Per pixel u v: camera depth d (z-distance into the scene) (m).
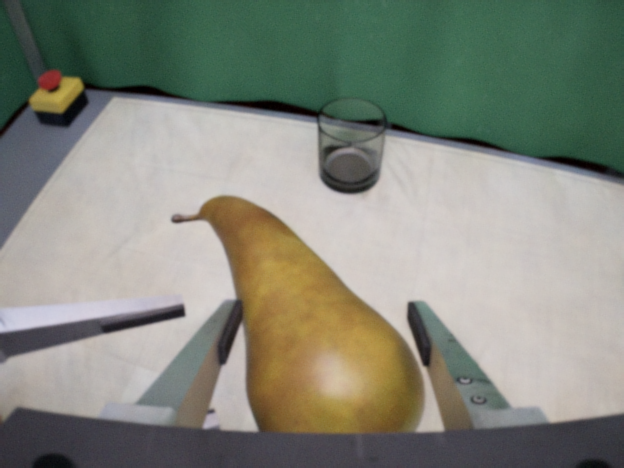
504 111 0.640
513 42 0.559
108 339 0.509
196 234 0.596
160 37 0.693
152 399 0.099
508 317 0.516
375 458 0.066
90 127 0.733
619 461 0.059
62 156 0.696
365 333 0.149
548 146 0.655
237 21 0.641
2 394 0.463
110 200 0.634
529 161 0.666
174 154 0.685
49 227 0.608
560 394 0.457
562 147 0.659
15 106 0.776
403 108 0.689
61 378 0.479
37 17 0.705
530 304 0.524
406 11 0.572
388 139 0.694
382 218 0.605
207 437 0.070
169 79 0.755
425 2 0.552
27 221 0.616
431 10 0.556
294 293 0.161
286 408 0.140
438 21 0.562
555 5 0.495
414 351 0.496
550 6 0.499
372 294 0.539
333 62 0.652
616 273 0.544
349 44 0.620
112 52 0.741
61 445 0.065
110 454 0.065
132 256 0.577
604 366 0.471
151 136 0.712
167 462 0.064
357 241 0.584
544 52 0.546
